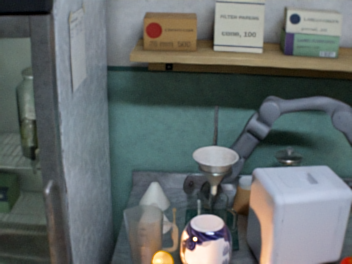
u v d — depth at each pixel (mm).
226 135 1855
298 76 1754
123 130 1869
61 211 1262
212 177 1519
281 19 1682
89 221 1565
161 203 1778
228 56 1514
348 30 1680
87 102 1485
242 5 1516
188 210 1753
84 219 1495
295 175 1448
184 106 1821
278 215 1345
